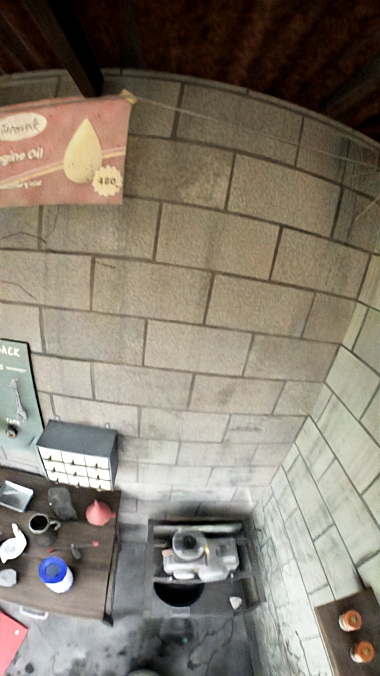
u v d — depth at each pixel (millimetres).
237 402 928
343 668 240
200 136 558
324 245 706
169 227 656
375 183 626
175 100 508
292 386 920
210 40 358
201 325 787
